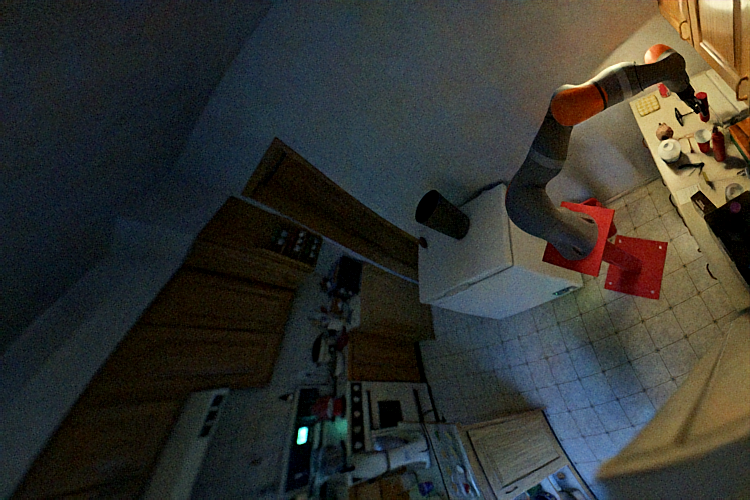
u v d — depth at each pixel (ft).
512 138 3.805
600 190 6.176
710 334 4.638
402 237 4.237
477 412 2.155
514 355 3.780
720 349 1.542
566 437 2.597
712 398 0.538
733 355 1.068
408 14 1.494
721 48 2.381
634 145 5.764
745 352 0.995
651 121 4.504
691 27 2.869
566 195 5.589
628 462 0.227
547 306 4.803
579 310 4.843
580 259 3.218
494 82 3.016
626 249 5.842
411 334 2.330
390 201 2.372
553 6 2.898
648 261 5.663
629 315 4.867
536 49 3.149
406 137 2.283
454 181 3.417
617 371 4.005
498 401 2.705
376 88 1.509
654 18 3.933
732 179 3.738
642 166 6.445
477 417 1.590
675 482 0.187
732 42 2.125
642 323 4.766
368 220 2.777
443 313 3.873
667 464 0.219
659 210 6.546
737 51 2.149
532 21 2.849
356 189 1.558
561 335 4.387
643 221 6.355
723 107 4.340
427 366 2.353
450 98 2.629
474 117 3.093
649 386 3.842
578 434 2.742
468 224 3.306
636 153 5.987
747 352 0.973
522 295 3.963
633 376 3.965
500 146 3.733
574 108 2.305
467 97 2.832
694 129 4.349
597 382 3.769
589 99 2.410
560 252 3.101
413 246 4.650
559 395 3.365
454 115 2.817
